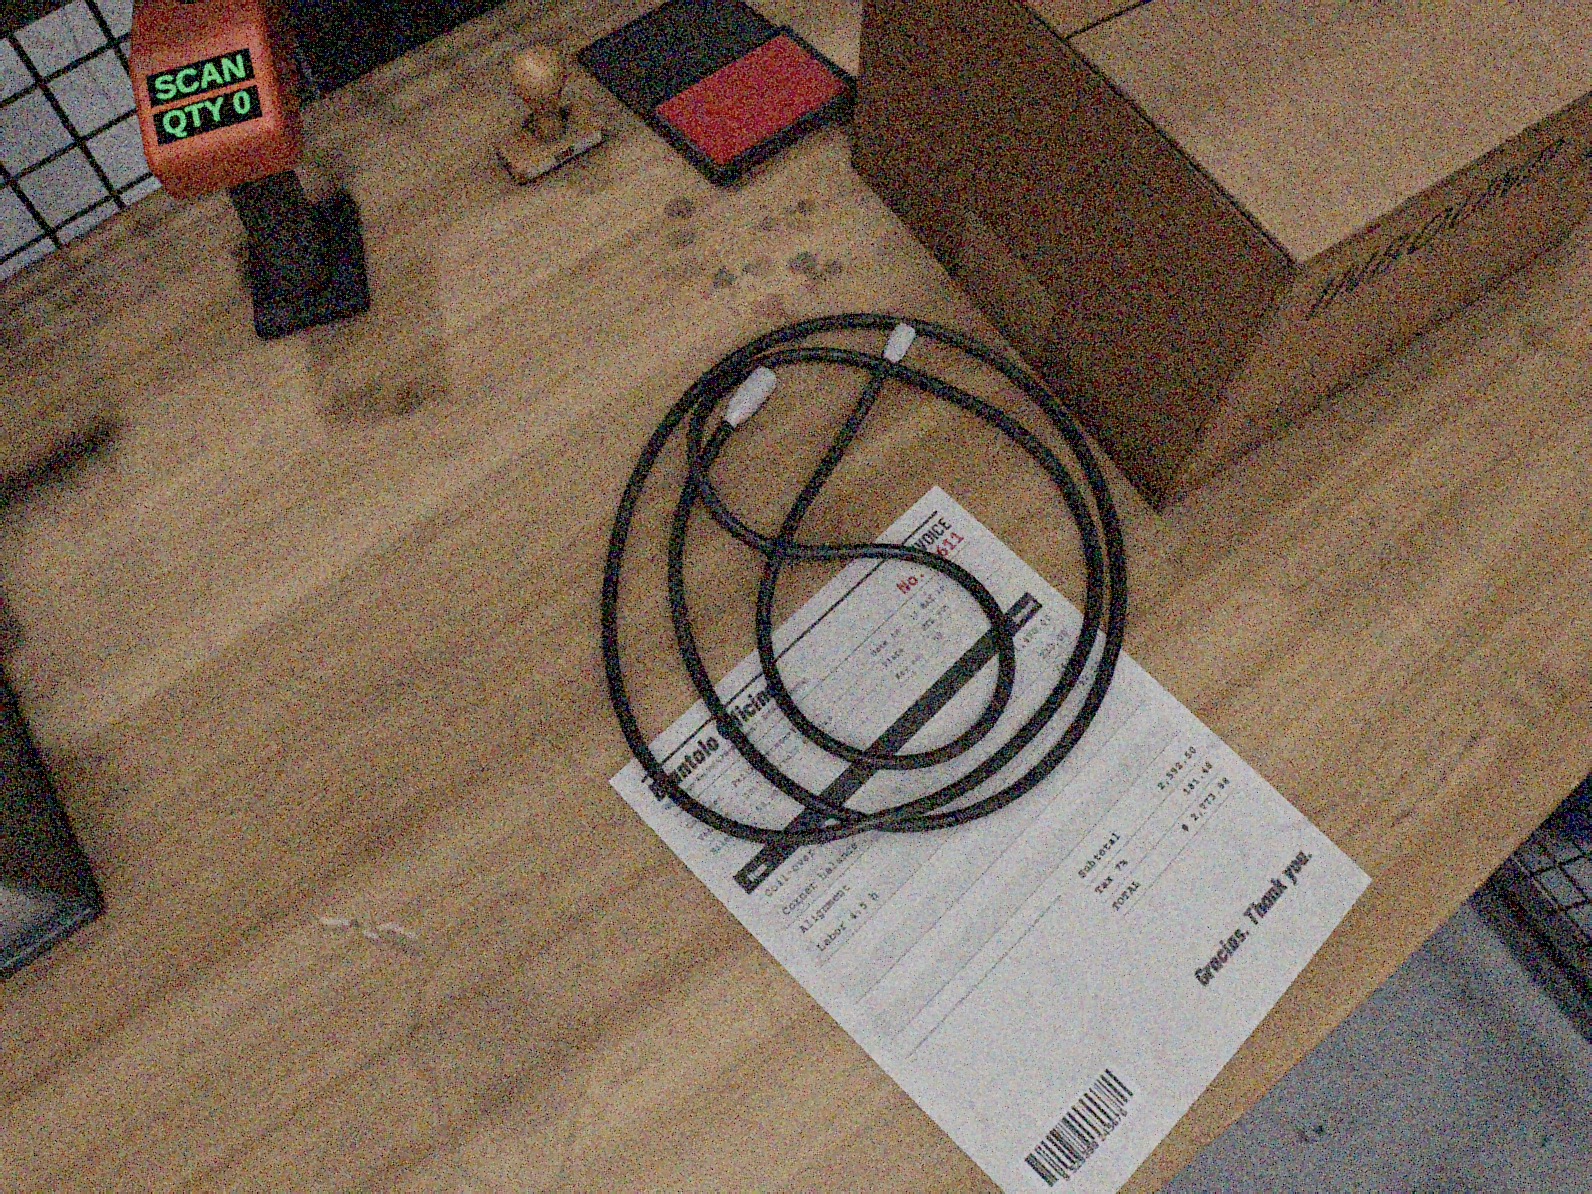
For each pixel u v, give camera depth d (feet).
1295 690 1.835
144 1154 1.580
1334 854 1.728
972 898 1.718
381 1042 1.646
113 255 2.227
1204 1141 1.574
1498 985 4.413
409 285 2.172
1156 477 1.902
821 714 1.832
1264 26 1.530
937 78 1.840
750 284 2.156
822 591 1.913
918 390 2.061
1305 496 1.972
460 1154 1.585
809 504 1.947
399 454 2.027
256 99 1.682
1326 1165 4.173
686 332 2.115
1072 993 1.659
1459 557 1.923
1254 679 1.844
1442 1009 4.385
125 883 1.737
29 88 2.152
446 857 1.753
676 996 1.671
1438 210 1.519
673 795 1.762
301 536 1.969
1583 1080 4.253
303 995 1.672
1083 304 1.830
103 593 1.933
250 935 1.707
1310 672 1.846
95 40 6.675
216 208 2.265
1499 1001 4.388
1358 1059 4.324
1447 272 1.822
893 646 1.874
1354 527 1.947
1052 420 2.035
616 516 1.952
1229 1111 1.589
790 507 1.974
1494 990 4.406
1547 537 1.936
